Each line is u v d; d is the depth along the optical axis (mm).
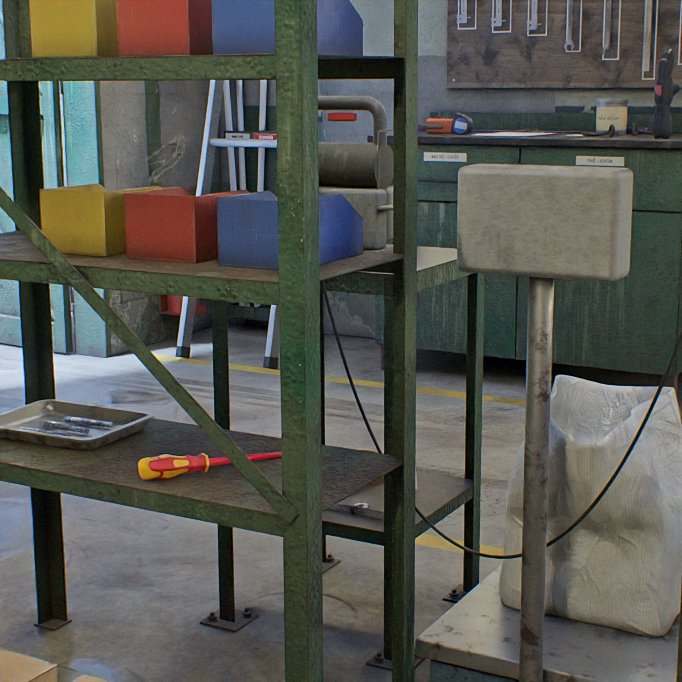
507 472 3410
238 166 5364
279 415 4007
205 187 4829
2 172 4974
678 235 3973
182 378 4517
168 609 2533
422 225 4406
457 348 4426
